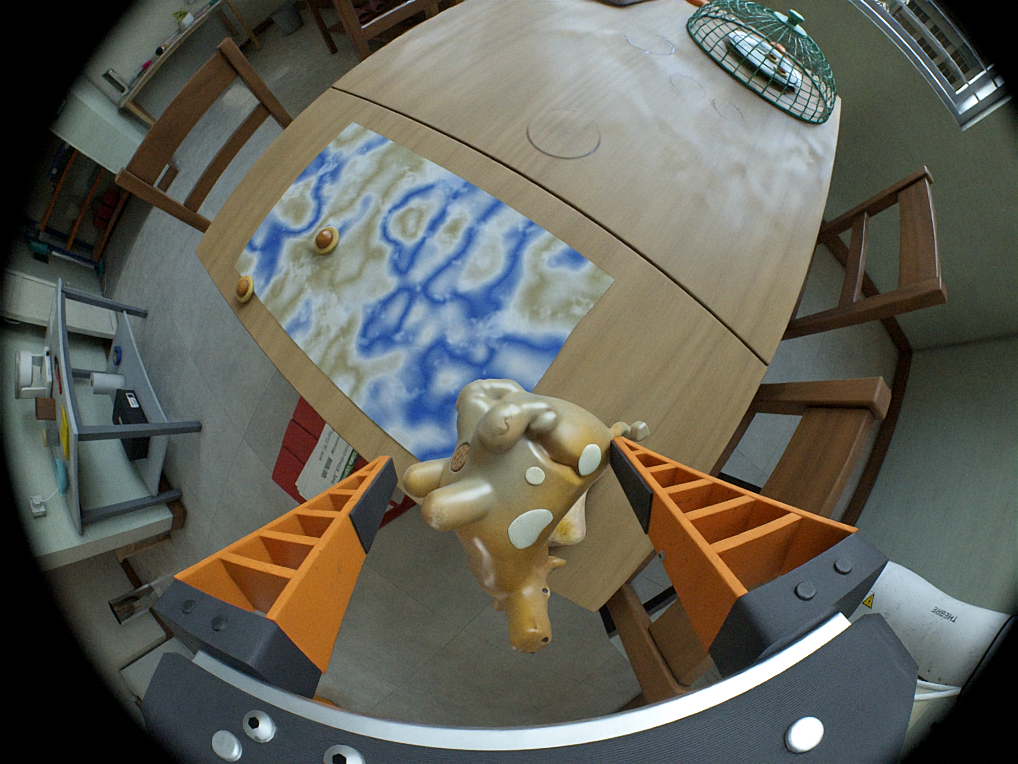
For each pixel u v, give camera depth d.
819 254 1.188
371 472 0.101
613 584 0.310
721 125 0.372
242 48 1.224
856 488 1.094
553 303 0.333
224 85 0.321
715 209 0.355
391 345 0.323
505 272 0.334
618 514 0.318
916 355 1.042
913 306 0.307
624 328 0.335
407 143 0.346
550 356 0.328
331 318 0.322
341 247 0.329
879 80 0.383
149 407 0.782
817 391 0.302
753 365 0.339
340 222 0.332
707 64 0.390
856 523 0.974
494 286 0.332
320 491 0.580
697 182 0.357
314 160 0.339
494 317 0.330
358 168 0.339
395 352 0.322
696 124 0.369
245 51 1.218
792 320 0.660
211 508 0.950
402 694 0.915
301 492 0.577
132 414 0.692
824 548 0.050
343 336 0.321
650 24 0.397
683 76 0.381
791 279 0.352
